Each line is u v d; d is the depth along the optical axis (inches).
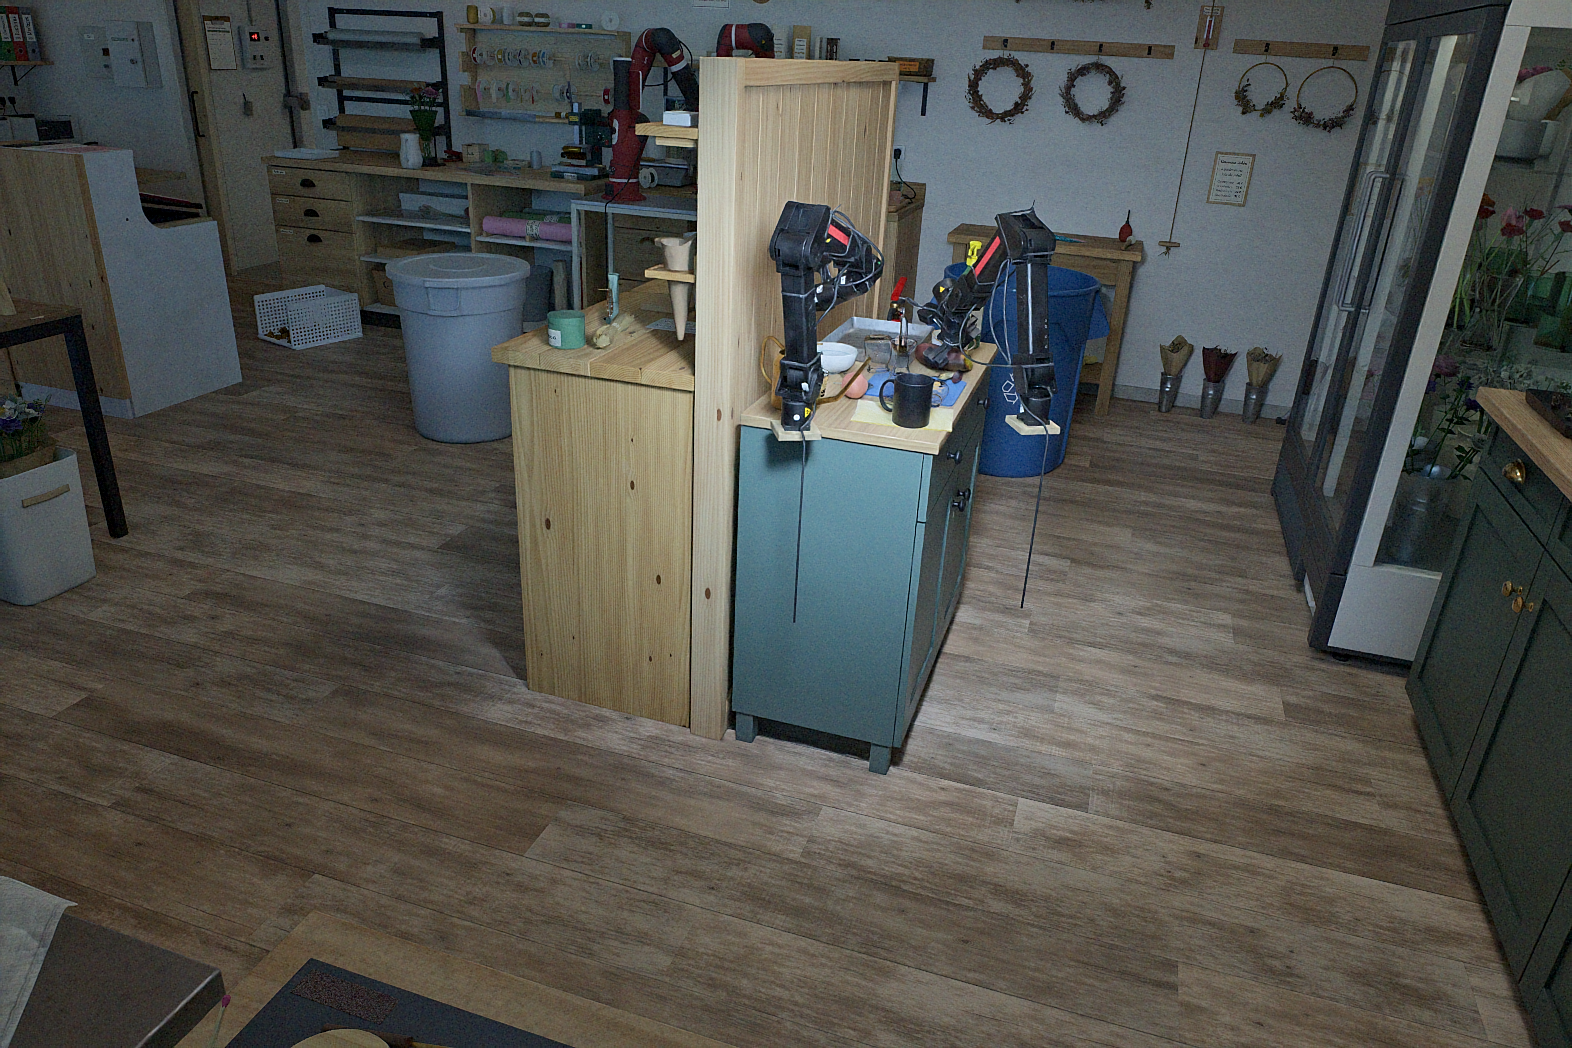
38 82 272.44
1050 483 170.56
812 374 83.22
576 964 77.34
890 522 89.17
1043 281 86.56
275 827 88.90
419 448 171.30
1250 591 138.51
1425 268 103.96
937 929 82.17
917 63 197.61
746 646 98.49
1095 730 107.83
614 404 93.70
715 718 102.29
